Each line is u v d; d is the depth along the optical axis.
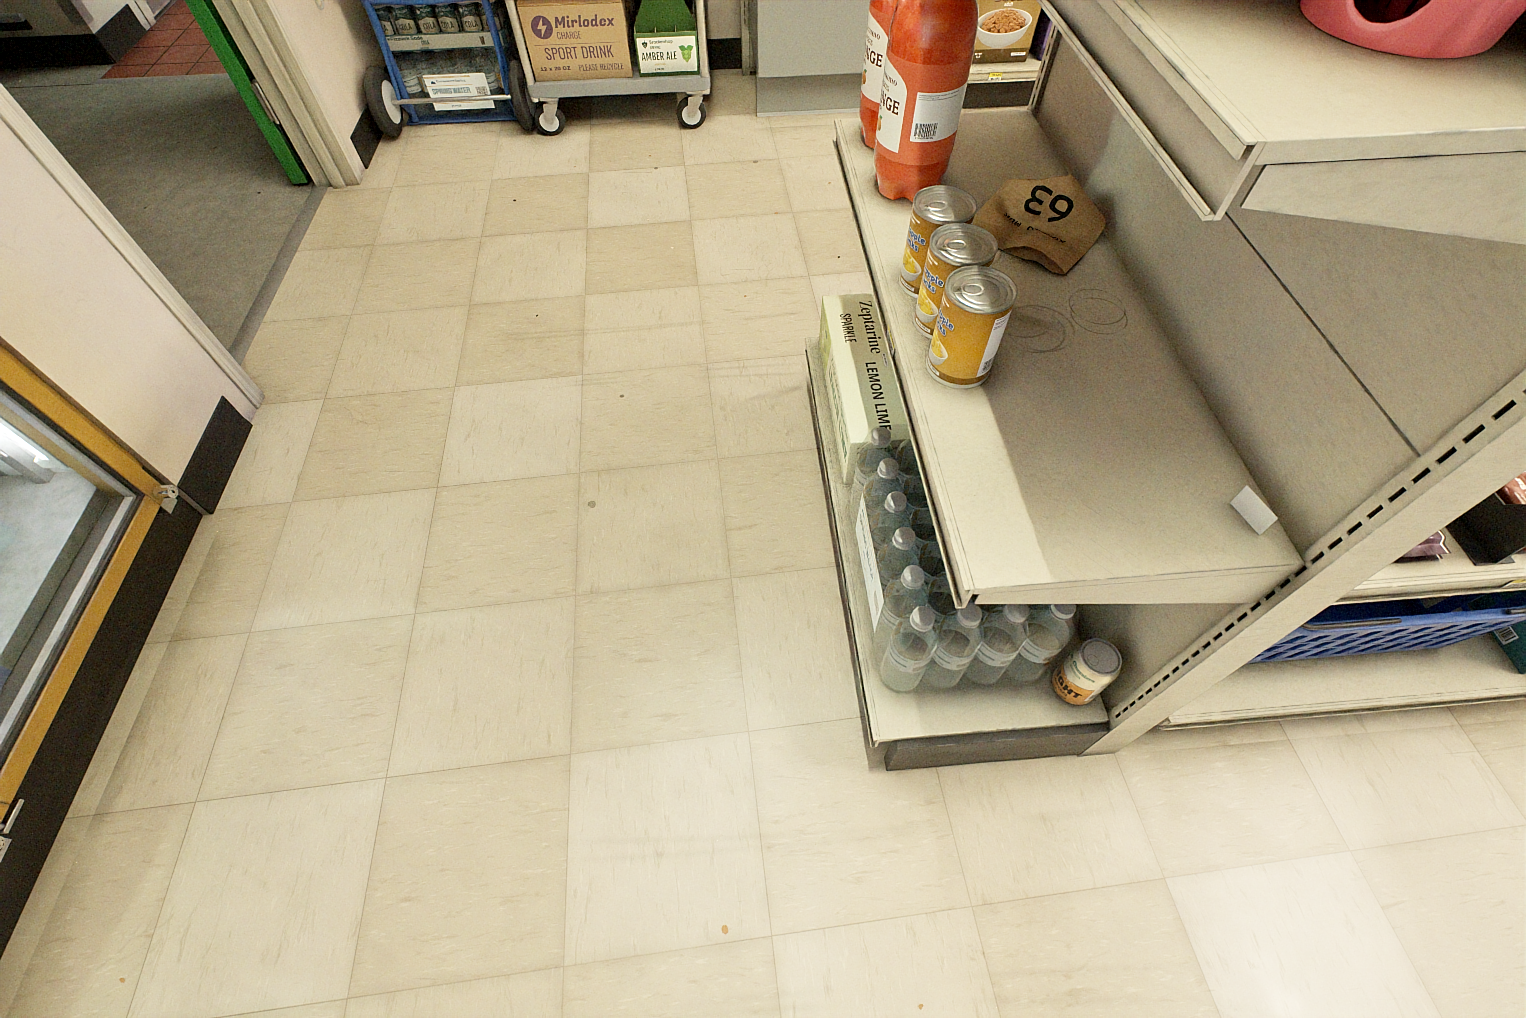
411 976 1.004
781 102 2.376
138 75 2.615
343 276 1.921
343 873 1.081
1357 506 0.621
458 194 2.147
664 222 2.056
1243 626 0.762
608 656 1.281
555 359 1.729
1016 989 0.990
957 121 0.941
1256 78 0.347
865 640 1.135
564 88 2.198
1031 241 0.940
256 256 1.976
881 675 1.101
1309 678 1.093
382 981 1.001
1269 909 1.045
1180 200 0.828
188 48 2.744
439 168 2.232
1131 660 1.003
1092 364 0.828
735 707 1.225
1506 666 1.102
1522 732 1.191
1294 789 1.141
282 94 1.952
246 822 1.123
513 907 1.053
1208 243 0.786
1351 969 1.001
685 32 2.161
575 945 1.024
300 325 1.807
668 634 1.306
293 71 1.908
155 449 1.342
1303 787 1.143
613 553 1.407
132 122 2.414
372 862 1.089
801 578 1.372
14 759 1.017
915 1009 0.978
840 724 1.207
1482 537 0.828
